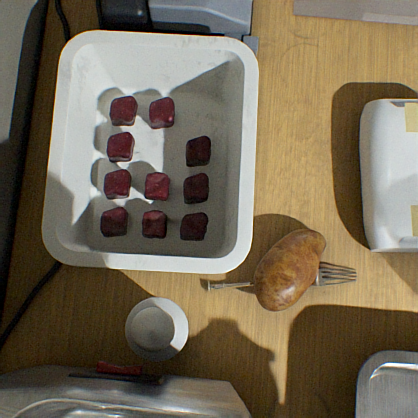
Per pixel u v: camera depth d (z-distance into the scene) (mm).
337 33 745
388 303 685
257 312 682
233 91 688
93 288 686
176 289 686
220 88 708
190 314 681
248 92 625
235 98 678
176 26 687
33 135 719
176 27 689
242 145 614
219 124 719
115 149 683
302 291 642
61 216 611
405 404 662
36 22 738
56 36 742
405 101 682
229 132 705
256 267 692
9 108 670
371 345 676
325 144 719
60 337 676
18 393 436
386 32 746
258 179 711
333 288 688
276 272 635
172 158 711
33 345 674
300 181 710
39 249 694
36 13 735
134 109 696
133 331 497
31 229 698
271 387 667
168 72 683
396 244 652
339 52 741
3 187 673
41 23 758
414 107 668
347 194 708
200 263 592
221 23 672
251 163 611
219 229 694
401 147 661
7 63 652
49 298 684
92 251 647
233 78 672
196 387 527
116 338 676
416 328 680
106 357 672
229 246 628
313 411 663
